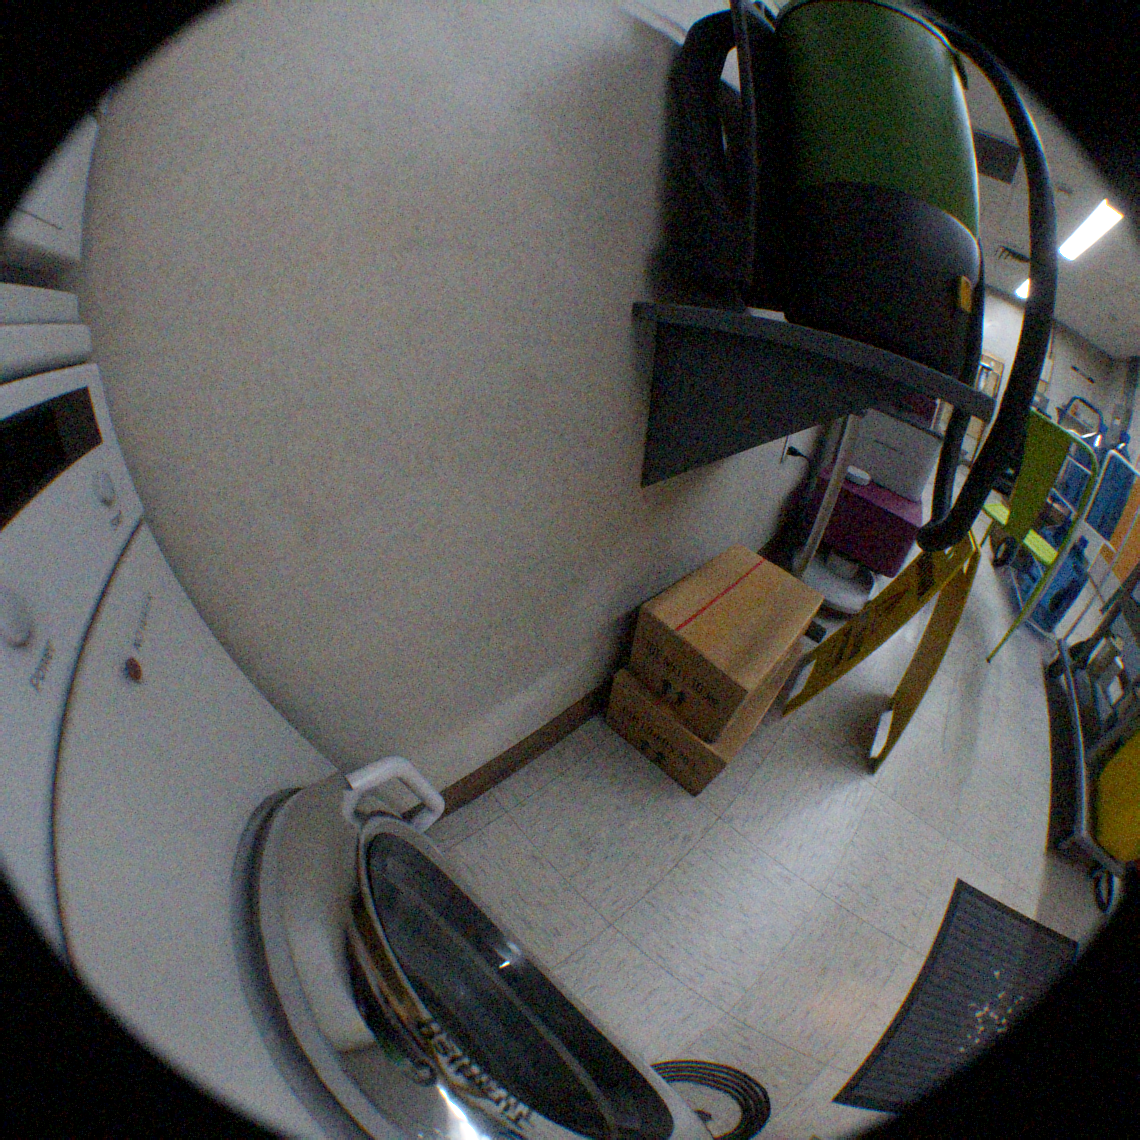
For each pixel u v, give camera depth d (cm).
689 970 34.0
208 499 17.8
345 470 24.8
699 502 67.0
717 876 49.2
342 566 28.1
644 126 21.5
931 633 56.6
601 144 21.1
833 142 13.6
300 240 14.0
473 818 60.1
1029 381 12.6
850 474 95.7
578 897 47.9
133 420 11.4
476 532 36.5
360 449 24.9
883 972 20.1
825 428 119.1
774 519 114.3
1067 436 36.1
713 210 25.1
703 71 15.7
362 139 11.5
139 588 10.2
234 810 10.2
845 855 46.3
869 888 38.1
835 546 101.3
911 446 82.5
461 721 49.9
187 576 18.2
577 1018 16.8
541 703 63.2
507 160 18.4
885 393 22.8
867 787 57.7
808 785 61.8
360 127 10.8
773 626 54.1
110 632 6.9
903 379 18.3
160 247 7.2
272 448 20.0
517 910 45.4
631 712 68.3
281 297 15.4
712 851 53.6
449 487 32.0
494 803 63.1
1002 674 71.3
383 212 16.3
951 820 42.1
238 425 17.5
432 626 38.1
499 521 37.8
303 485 22.9
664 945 39.0
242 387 16.6
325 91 7.0
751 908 42.4
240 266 12.2
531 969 23.0
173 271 8.9
